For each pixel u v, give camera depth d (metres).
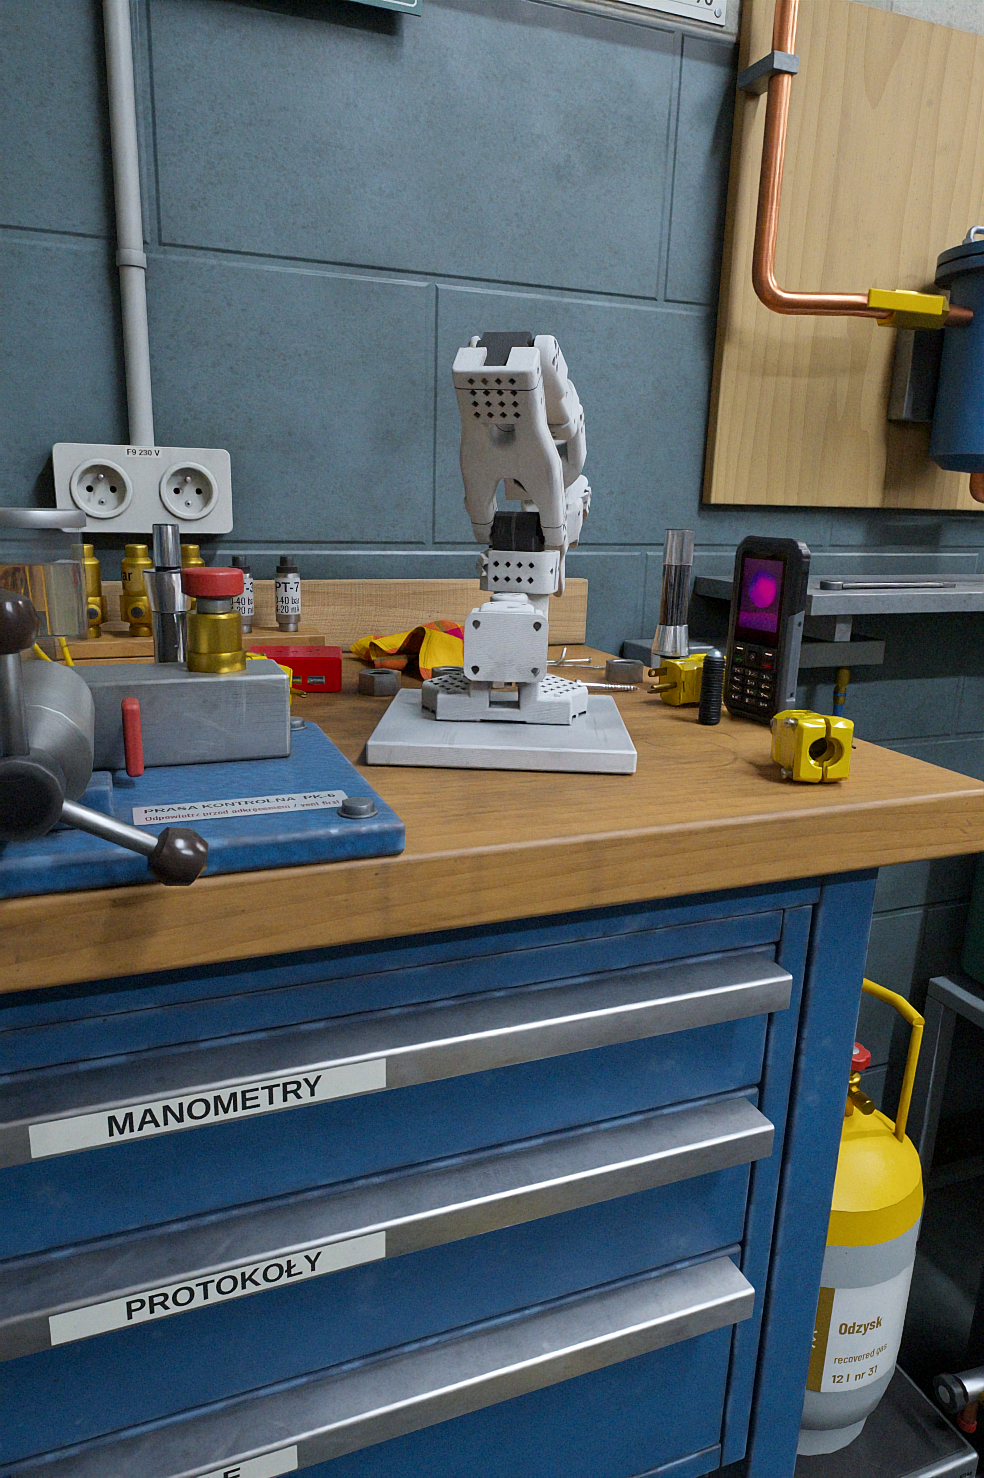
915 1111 1.365
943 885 1.363
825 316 1.049
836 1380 0.986
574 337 0.971
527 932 0.510
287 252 0.856
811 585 1.011
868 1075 1.404
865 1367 0.991
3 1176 0.441
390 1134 0.513
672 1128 0.570
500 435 0.600
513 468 0.606
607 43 0.912
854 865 0.523
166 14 0.781
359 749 0.593
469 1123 0.530
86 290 0.808
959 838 0.547
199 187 0.819
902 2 1.011
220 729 0.495
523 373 0.548
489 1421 0.591
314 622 0.919
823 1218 0.655
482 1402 0.544
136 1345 0.488
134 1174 0.465
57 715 0.371
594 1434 0.628
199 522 0.854
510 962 0.513
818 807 0.507
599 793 0.519
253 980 0.460
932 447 1.074
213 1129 0.474
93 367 0.824
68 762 0.377
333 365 0.894
